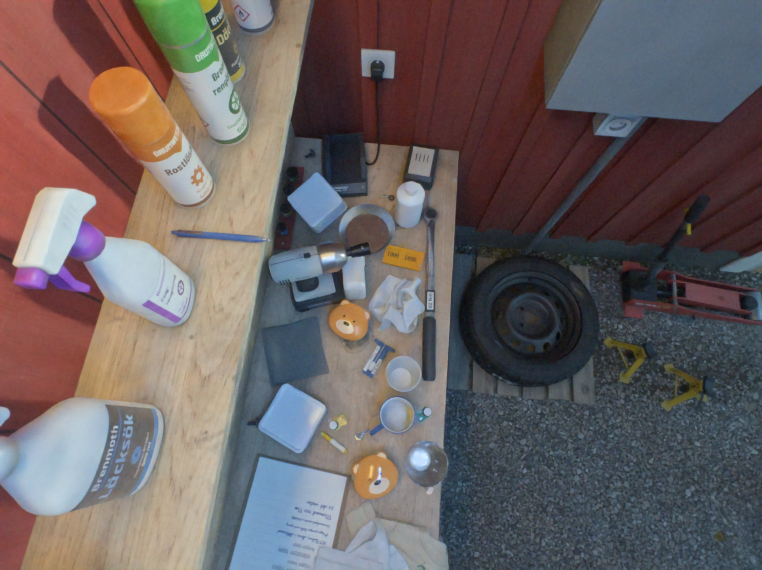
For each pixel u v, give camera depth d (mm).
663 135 1279
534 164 1476
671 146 1320
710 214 1654
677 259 2055
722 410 1898
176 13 458
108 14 547
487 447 1858
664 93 895
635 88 891
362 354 1105
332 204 1137
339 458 1029
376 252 1149
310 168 1275
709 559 1723
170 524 505
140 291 464
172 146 517
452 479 1820
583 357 1722
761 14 719
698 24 747
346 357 1103
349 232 1195
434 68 1118
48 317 497
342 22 1035
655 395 1920
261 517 986
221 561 964
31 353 478
